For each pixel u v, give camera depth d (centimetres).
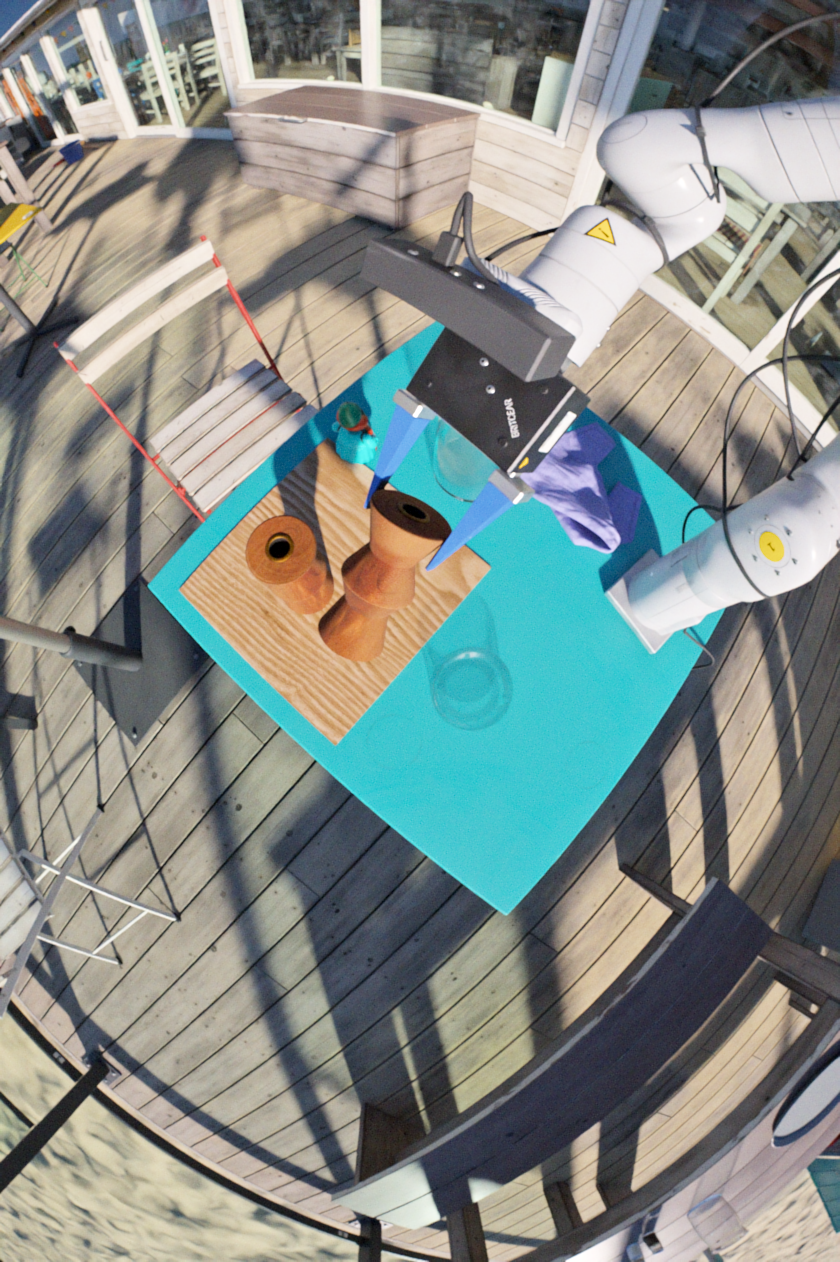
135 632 131.5
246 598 59.5
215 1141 98.5
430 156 128.7
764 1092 50.5
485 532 62.1
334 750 56.9
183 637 131.7
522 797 56.6
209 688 130.4
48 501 139.2
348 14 170.4
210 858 122.0
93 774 124.2
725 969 77.6
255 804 125.4
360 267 160.9
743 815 127.7
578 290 21.7
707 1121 101.1
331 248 163.4
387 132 107.0
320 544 61.0
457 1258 48.0
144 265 163.2
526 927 121.2
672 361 157.9
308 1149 100.8
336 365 150.2
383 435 64.2
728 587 39.6
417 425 34.5
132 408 146.2
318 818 125.5
